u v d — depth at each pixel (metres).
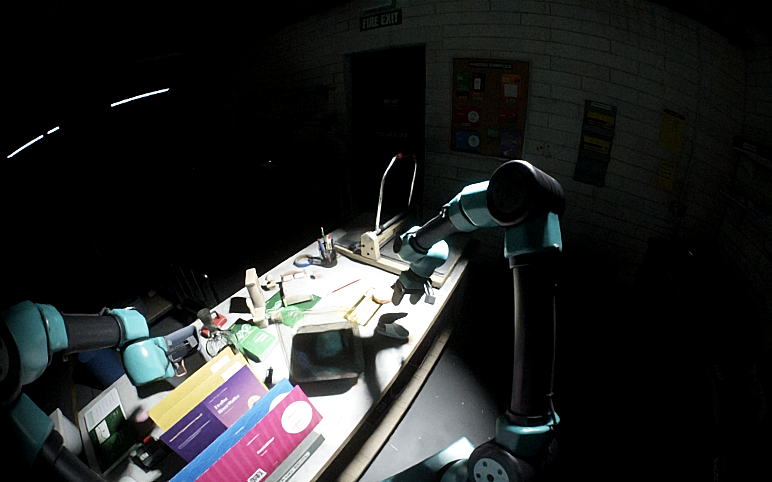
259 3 2.210
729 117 0.607
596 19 0.976
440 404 1.358
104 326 0.227
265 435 0.450
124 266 1.917
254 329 0.829
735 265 0.723
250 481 0.384
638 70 0.990
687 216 1.154
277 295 1.039
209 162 3.565
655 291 1.514
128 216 1.505
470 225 0.504
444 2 1.460
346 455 0.925
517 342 0.355
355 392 0.675
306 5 1.982
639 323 1.316
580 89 1.319
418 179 2.553
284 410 0.503
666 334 1.161
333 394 0.666
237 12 2.441
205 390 0.453
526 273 0.358
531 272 0.352
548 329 0.329
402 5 1.617
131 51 2.500
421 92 2.114
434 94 1.913
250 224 3.033
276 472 0.440
